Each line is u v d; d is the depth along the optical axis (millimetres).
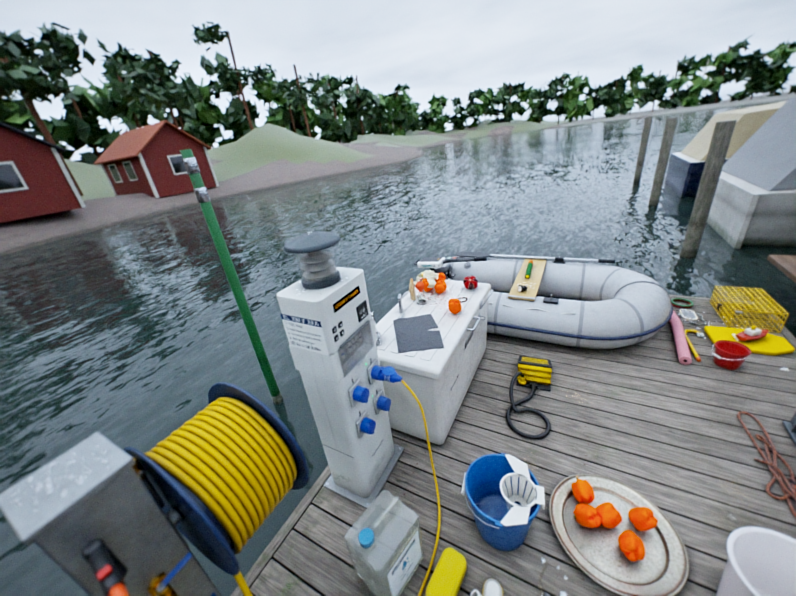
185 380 3361
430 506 1475
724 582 1033
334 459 1506
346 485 1562
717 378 1933
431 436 1718
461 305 1891
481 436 1776
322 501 1559
